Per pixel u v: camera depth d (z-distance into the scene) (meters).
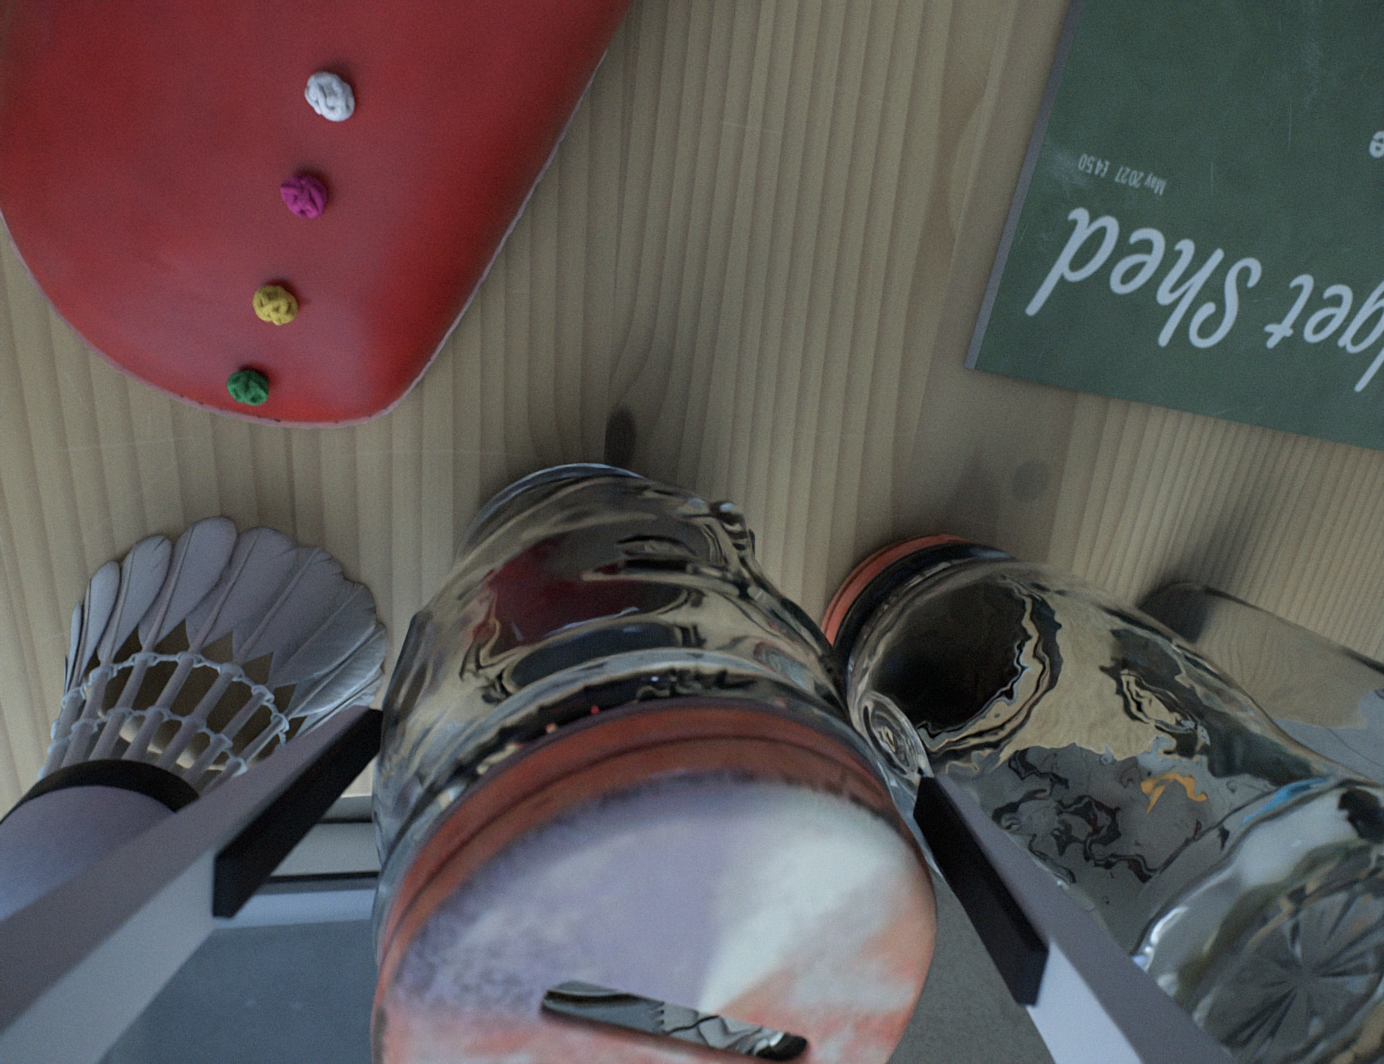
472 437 0.169
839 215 0.174
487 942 0.066
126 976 0.055
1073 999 0.063
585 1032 0.073
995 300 0.186
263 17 0.111
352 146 0.121
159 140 0.118
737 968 0.075
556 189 0.157
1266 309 0.208
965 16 0.167
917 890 0.079
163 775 0.116
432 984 0.066
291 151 0.120
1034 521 0.218
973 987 0.771
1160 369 0.206
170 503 0.158
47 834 0.100
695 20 0.154
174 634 0.167
